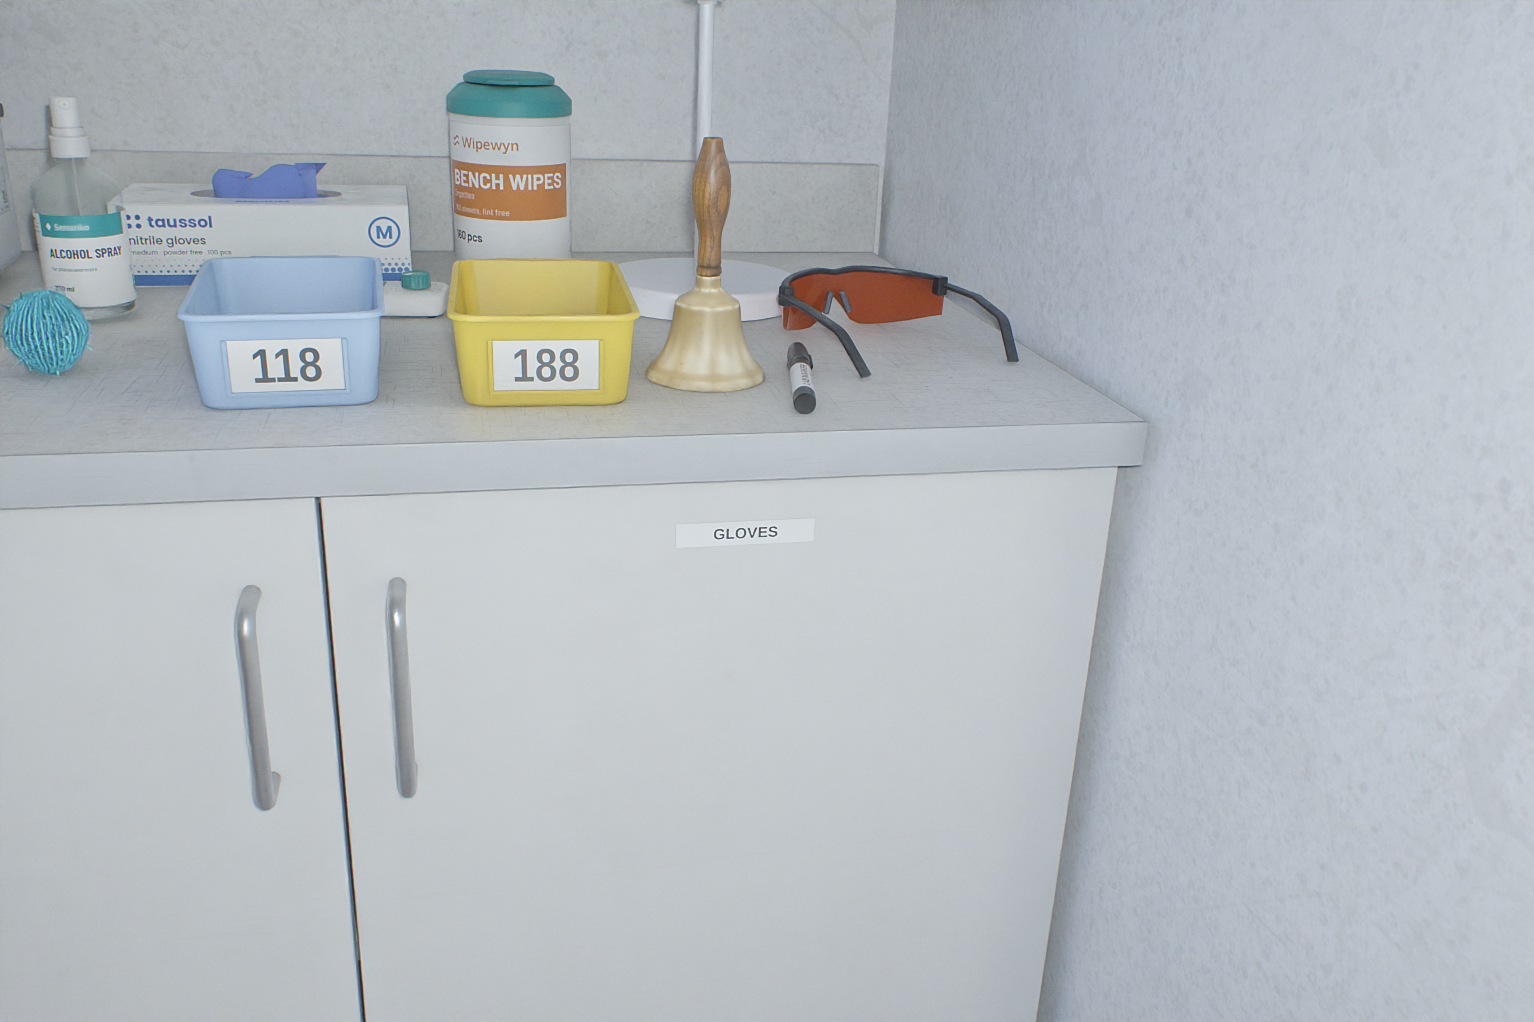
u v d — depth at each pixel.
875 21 1.328
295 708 0.812
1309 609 0.719
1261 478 0.757
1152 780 0.893
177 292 1.078
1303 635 0.725
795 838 0.934
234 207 1.085
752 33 1.305
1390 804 0.662
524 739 0.856
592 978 0.939
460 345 0.801
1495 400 0.584
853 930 0.977
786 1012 0.991
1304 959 0.737
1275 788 0.757
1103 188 0.924
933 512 0.864
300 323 0.778
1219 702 0.809
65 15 1.167
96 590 0.758
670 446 0.784
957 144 1.183
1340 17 0.673
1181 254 0.829
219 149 1.234
